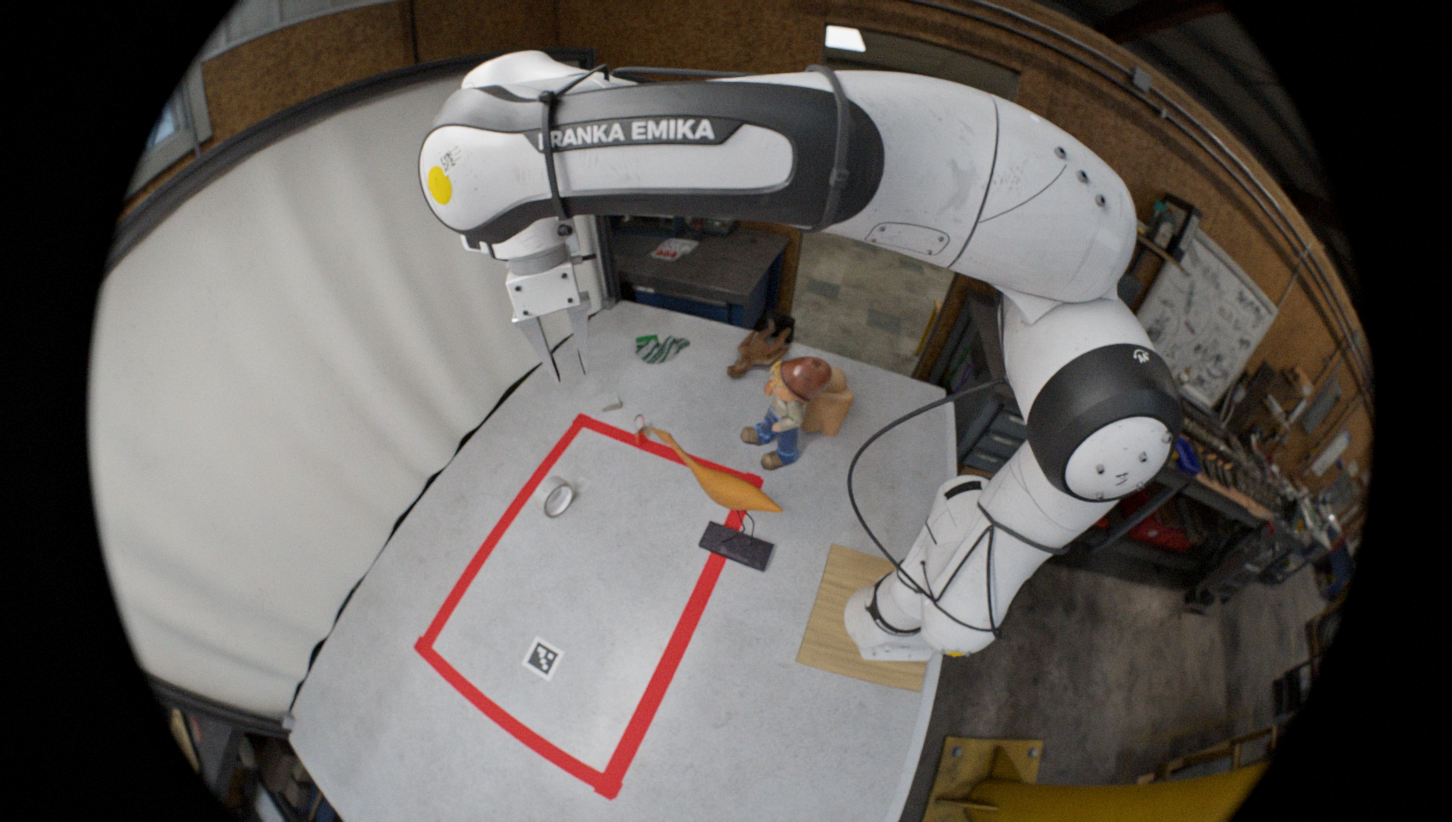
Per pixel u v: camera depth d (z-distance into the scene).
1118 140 0.786
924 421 1.042
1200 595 0.989
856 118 0.106
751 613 0.678
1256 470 0.836
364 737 0.340
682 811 0.402
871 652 0.601
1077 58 0.621
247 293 0.253
